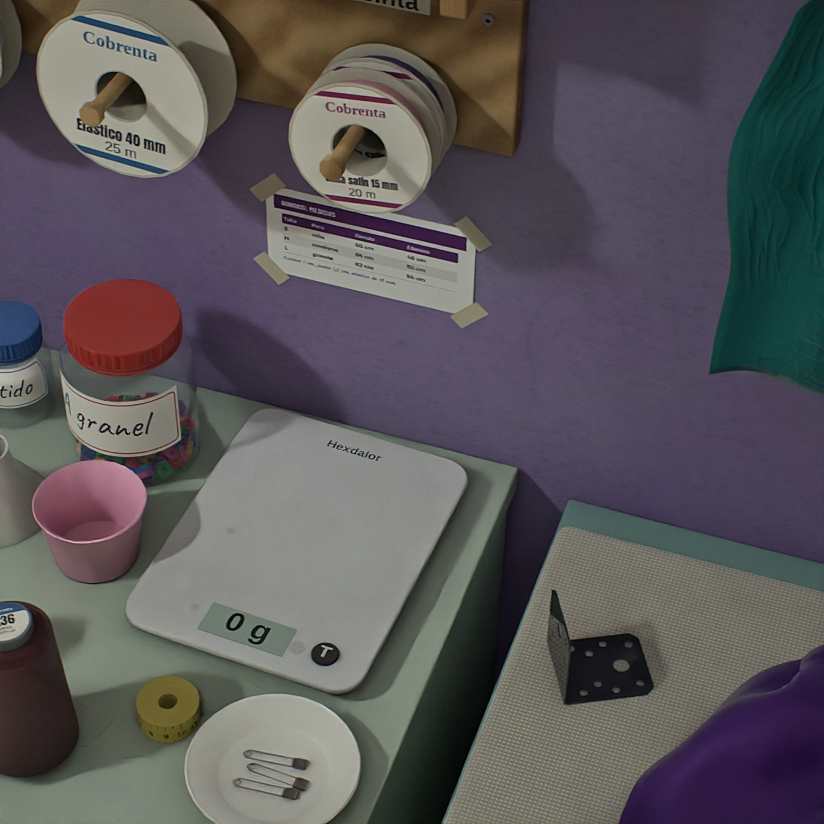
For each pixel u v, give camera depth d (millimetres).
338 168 1101
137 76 1165
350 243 1298
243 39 1192
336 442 1374
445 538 1335
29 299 1444
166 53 1146
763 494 1328
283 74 1200
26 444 1394
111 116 1191
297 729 1208
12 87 1307
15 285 1439
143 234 1359
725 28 1095
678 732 1195
